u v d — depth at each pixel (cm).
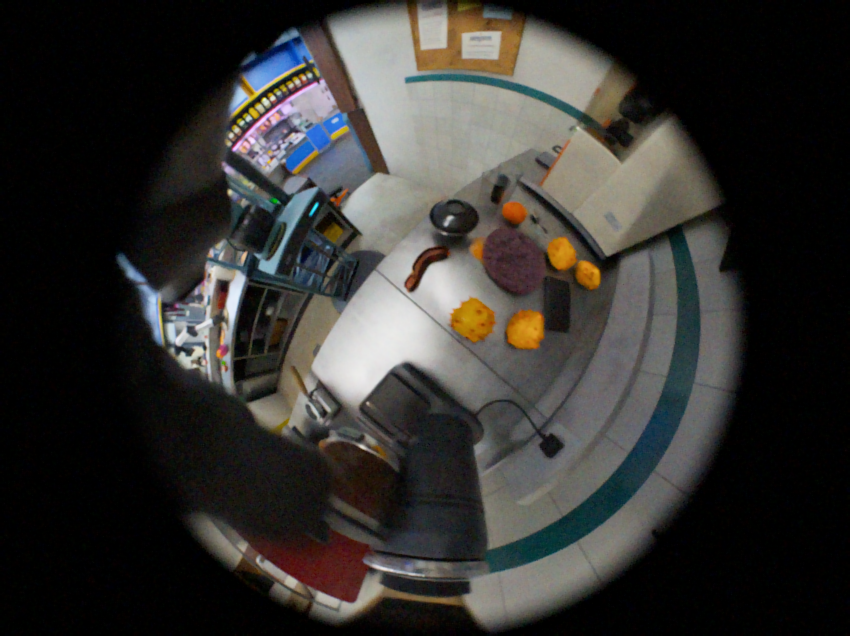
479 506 8.1
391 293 36.0
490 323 25.7
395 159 103.8
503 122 26.2
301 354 138.9
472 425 28.7
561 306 30.0
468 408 33.3
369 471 9.9
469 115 30.4
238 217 11.8
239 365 78.9
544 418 24.5
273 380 128.4
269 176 35.6
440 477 12.5
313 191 28.6
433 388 31.7
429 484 11.3
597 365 17.0
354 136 72.8
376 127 59.1
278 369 136.8
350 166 147.6
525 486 11.5
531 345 25.8
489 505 14.0
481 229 34.4
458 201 26.0
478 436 28.3
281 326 120.7
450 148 65.0
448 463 15.3
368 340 36.2
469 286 34.3
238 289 49.7
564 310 29.8
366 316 36.5
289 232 28.4
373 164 123.4
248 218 14.4
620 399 8.3
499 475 20.9
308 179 47.1
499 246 31.5
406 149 83.2
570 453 10.1
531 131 22.8
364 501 22.6
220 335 58.1
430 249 34.2
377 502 24.6
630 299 12.8
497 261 31.4
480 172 75.1
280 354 128.2
